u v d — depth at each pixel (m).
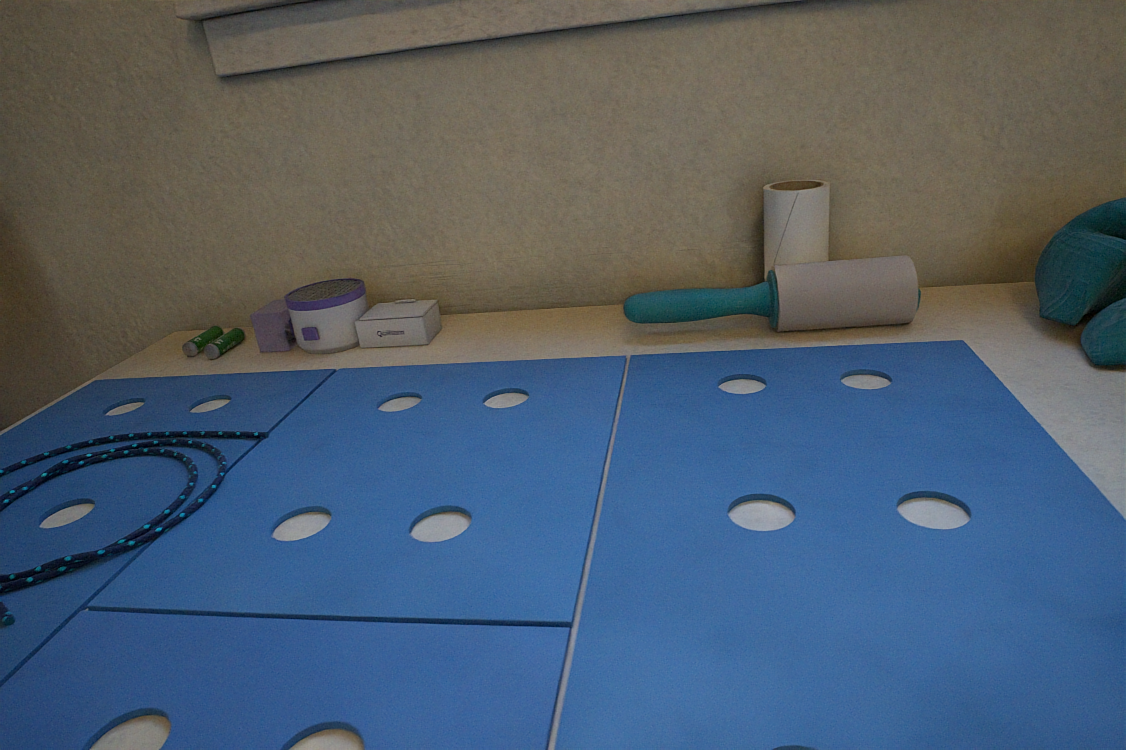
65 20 0.688
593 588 0.319
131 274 0.788
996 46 0.578
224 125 0.705
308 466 0.453
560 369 0.551
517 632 0.299
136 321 0.810
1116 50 0.565
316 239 0.738
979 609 0.280
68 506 0.446
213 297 0.783
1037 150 0.603
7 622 0.336
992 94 0.592
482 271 0.724
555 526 0.365
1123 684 0.240
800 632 0.281
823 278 0.552
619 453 0.425
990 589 0.289
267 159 0.712
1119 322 0.465
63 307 0.819
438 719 0.262
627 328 0.628
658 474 0.399
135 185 0.745
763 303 0.569
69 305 0.816
